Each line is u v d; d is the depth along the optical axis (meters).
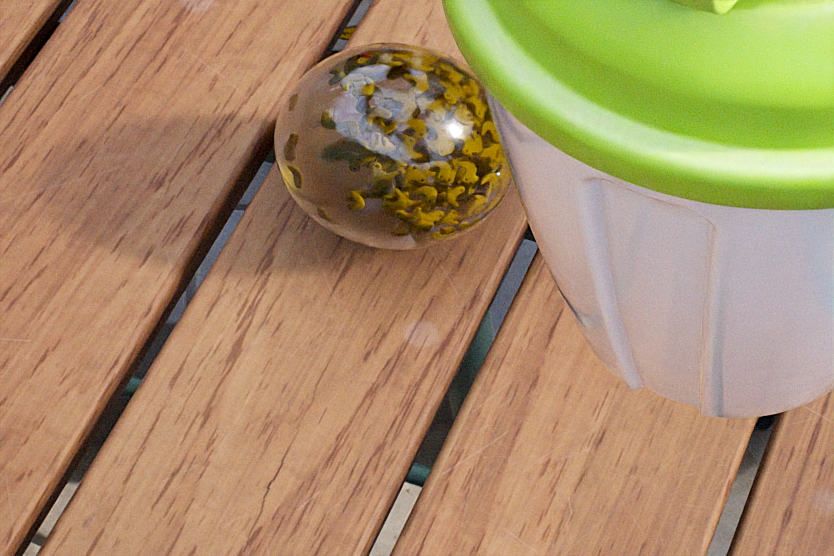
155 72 0.603
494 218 0.583
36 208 0.569
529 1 0.242
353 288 0.564
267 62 0.610
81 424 0.530
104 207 0.572
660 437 0.544
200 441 0.530
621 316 0.332
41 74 0.599
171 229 0.570
